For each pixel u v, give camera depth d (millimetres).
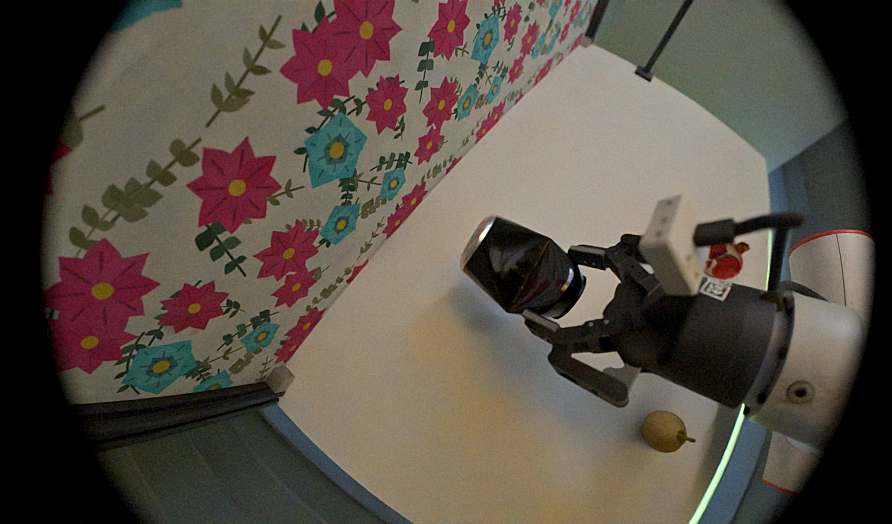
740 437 796
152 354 125
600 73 566
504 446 293
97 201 64
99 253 73
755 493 535
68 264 57
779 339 71
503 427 302
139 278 101
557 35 438
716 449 266
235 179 136
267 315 239
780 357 66
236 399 222
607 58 601
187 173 105
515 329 347
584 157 454
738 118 1338
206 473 394
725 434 273
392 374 326
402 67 199
